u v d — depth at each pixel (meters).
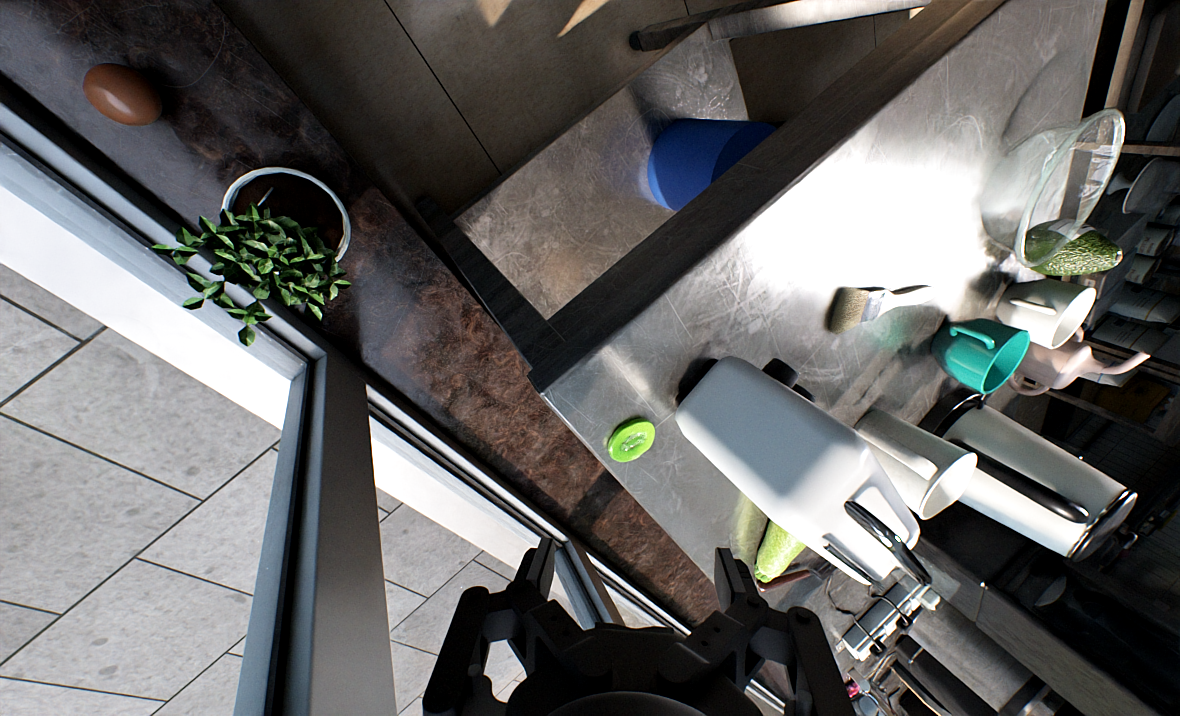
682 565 1.570
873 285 0.486
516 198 0.819
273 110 0.572
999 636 0.875
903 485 0.549
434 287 0.761
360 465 0.543
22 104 0.475
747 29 0.780
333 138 0.612
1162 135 2.220
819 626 0.174
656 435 0.428
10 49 0.460
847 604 0.968
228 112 0.553
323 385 0.612
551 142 0.809
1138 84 1.868
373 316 0.736
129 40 0.493
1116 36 2.036
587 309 0.405
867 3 0.599
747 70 1.258
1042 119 0.498
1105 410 2.907
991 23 0.394
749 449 0.332
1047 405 4.177
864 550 0.371
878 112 0.380
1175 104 2.134
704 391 0.382
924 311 0.563
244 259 0.465
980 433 0.667
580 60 1.048
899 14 1.417
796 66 1.326
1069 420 4.835
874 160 0.402
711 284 0.376
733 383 0.368
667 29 0.941
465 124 0.997
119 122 0.488
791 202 0.377
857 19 1.353
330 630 0.340
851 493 0.306
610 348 0.356
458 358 0.838
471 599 0.188
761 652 0.183
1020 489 0.573
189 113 0.538
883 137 0.394
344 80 0.870
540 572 0.208
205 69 0.529
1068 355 0.647
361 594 0.394
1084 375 2.929
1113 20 1.971
